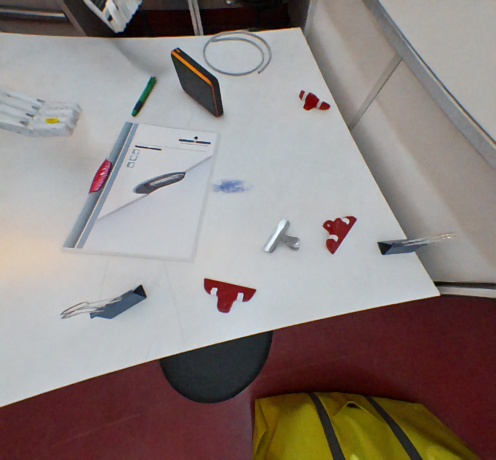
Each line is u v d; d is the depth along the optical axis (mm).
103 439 751
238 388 418
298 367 839
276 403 714
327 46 447
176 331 239
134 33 1770
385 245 289
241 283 263
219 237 288
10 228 286
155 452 738
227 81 430
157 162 338
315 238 291
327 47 448
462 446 627
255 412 739
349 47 382
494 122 197
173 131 368
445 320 931
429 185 272
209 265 271
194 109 394
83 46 452
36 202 303
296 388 812
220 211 305
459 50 216
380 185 354
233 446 746
